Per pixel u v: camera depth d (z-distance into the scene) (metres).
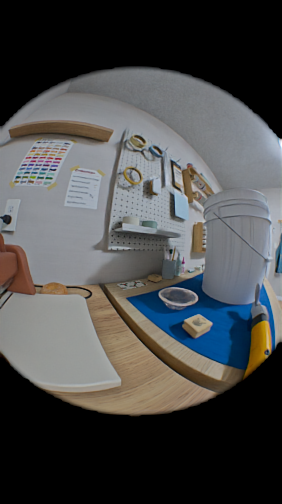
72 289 0.286
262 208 0.144
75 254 0.341
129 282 0.423
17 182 0.183
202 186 0.690
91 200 0.364
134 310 0.227
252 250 0.168
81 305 0.161
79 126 0.219
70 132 0.238
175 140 0.705
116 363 0.075
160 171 0.527
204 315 0.179
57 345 0.056
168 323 0.173
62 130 0.207
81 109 0.225
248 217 0.174
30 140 0.148
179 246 0.618
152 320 0.187
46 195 0.269
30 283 0.133
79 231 0.348
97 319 0.175
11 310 0.059
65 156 0.280
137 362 0.079
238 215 0.193
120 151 0.413
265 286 0.194
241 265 0.189
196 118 0.430
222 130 0.421
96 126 0.247
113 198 0.388
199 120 0.442
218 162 1.009
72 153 0.294
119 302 0.260
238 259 0.199
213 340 0.094
